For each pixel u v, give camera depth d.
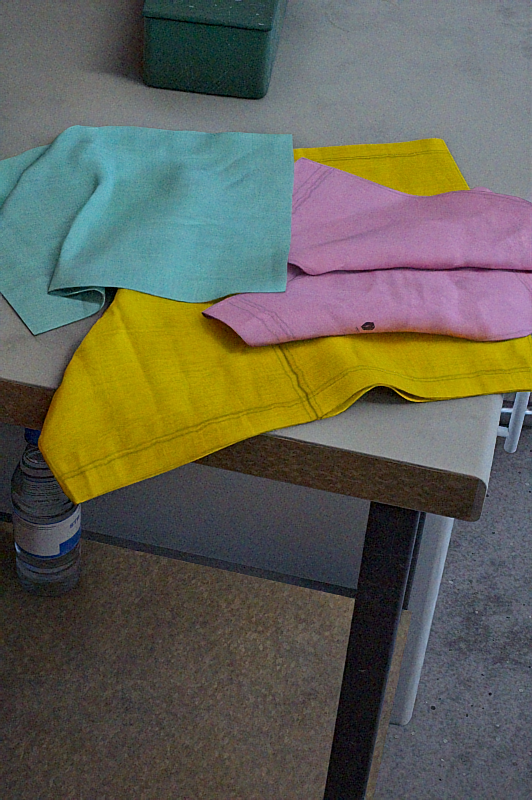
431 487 0.891
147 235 0.994
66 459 0.892
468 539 2.033
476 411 0.916
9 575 1.553
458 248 0.990
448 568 1.995
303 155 1.090
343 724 1.088
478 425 0.908
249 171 1.065
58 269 0.971
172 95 1.140
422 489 0.894
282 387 0.917
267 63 1.122
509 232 1.004
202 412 0.898
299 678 1.484
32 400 0.919
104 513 1.632
